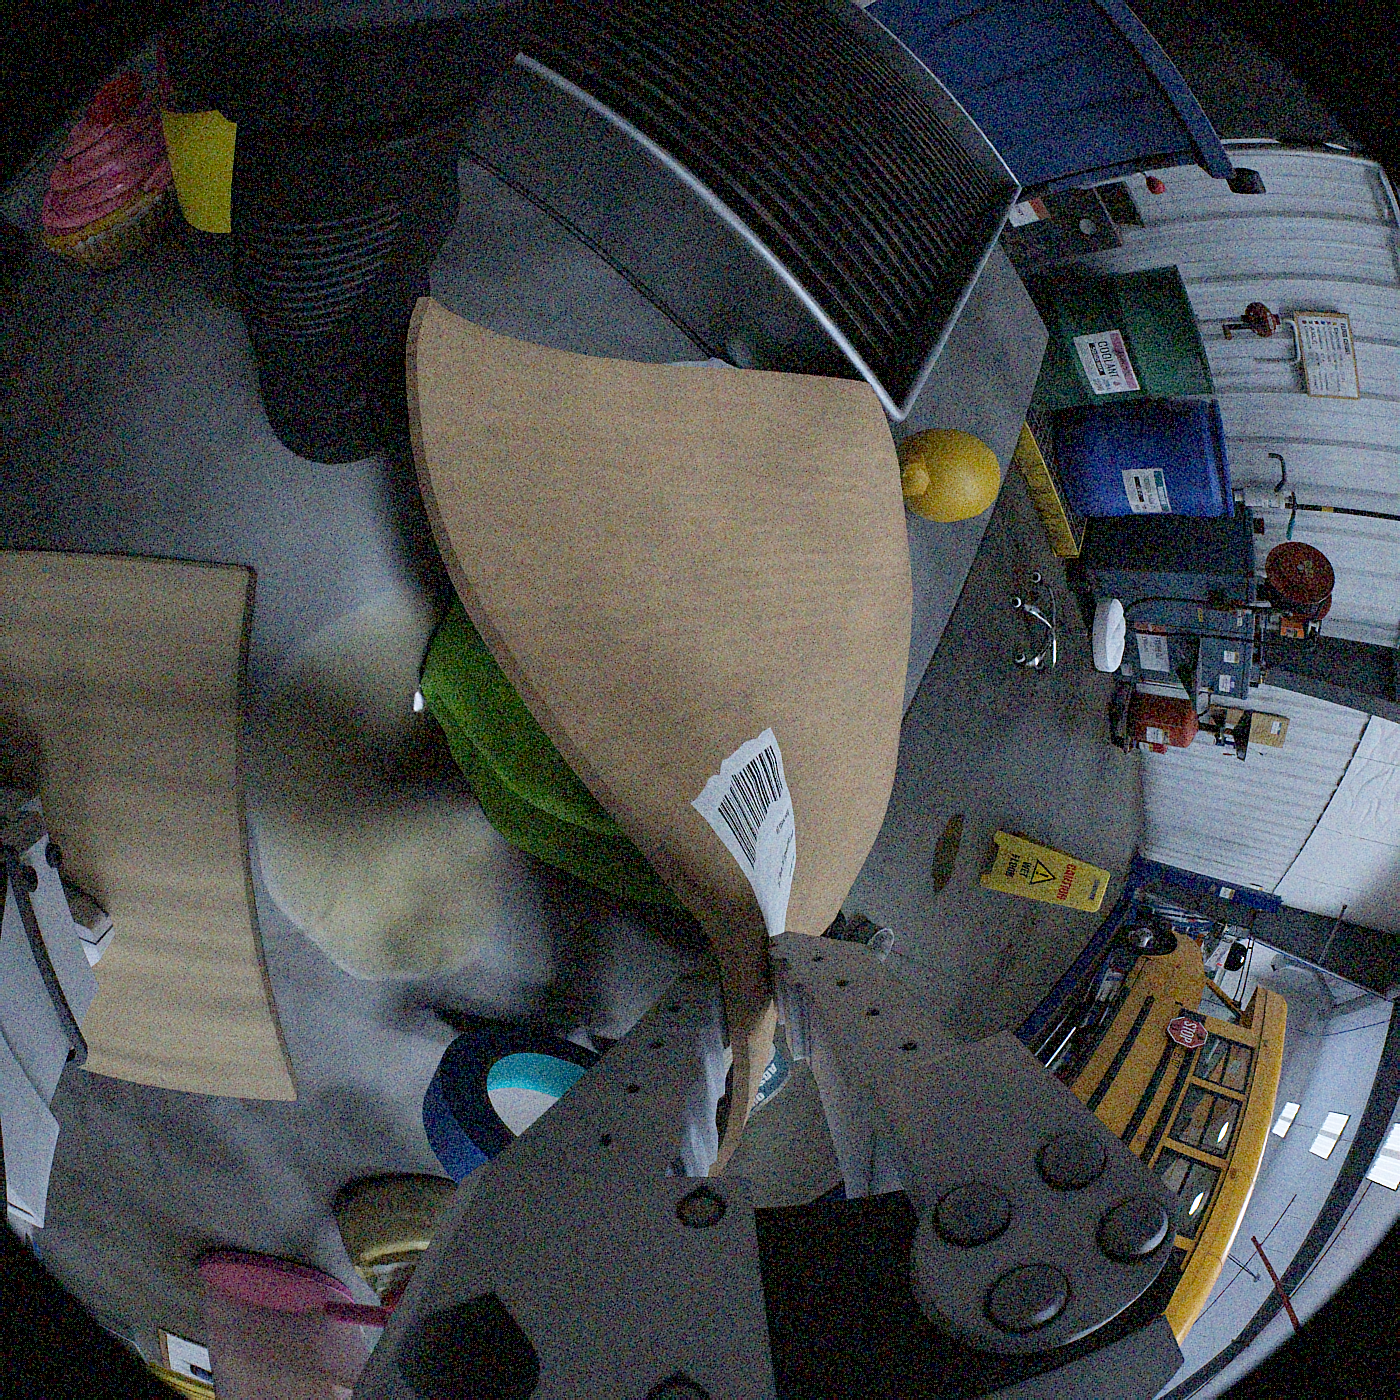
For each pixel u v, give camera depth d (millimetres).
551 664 88
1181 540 1941
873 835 274
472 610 81
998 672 2114
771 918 109
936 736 1885
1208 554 1786
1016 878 2230
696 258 136
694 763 113
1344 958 3111
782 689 170
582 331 152
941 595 279
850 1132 50
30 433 50
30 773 63
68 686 71
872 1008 68
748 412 147
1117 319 1223
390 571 136
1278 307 825
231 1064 101
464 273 126
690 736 120
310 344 63
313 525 120
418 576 140
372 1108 143
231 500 104
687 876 81
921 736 1826
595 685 97
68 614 69
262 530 112
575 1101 55
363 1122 140
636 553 131
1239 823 3993
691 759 113
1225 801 3916
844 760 217
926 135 195
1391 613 1200
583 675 96
